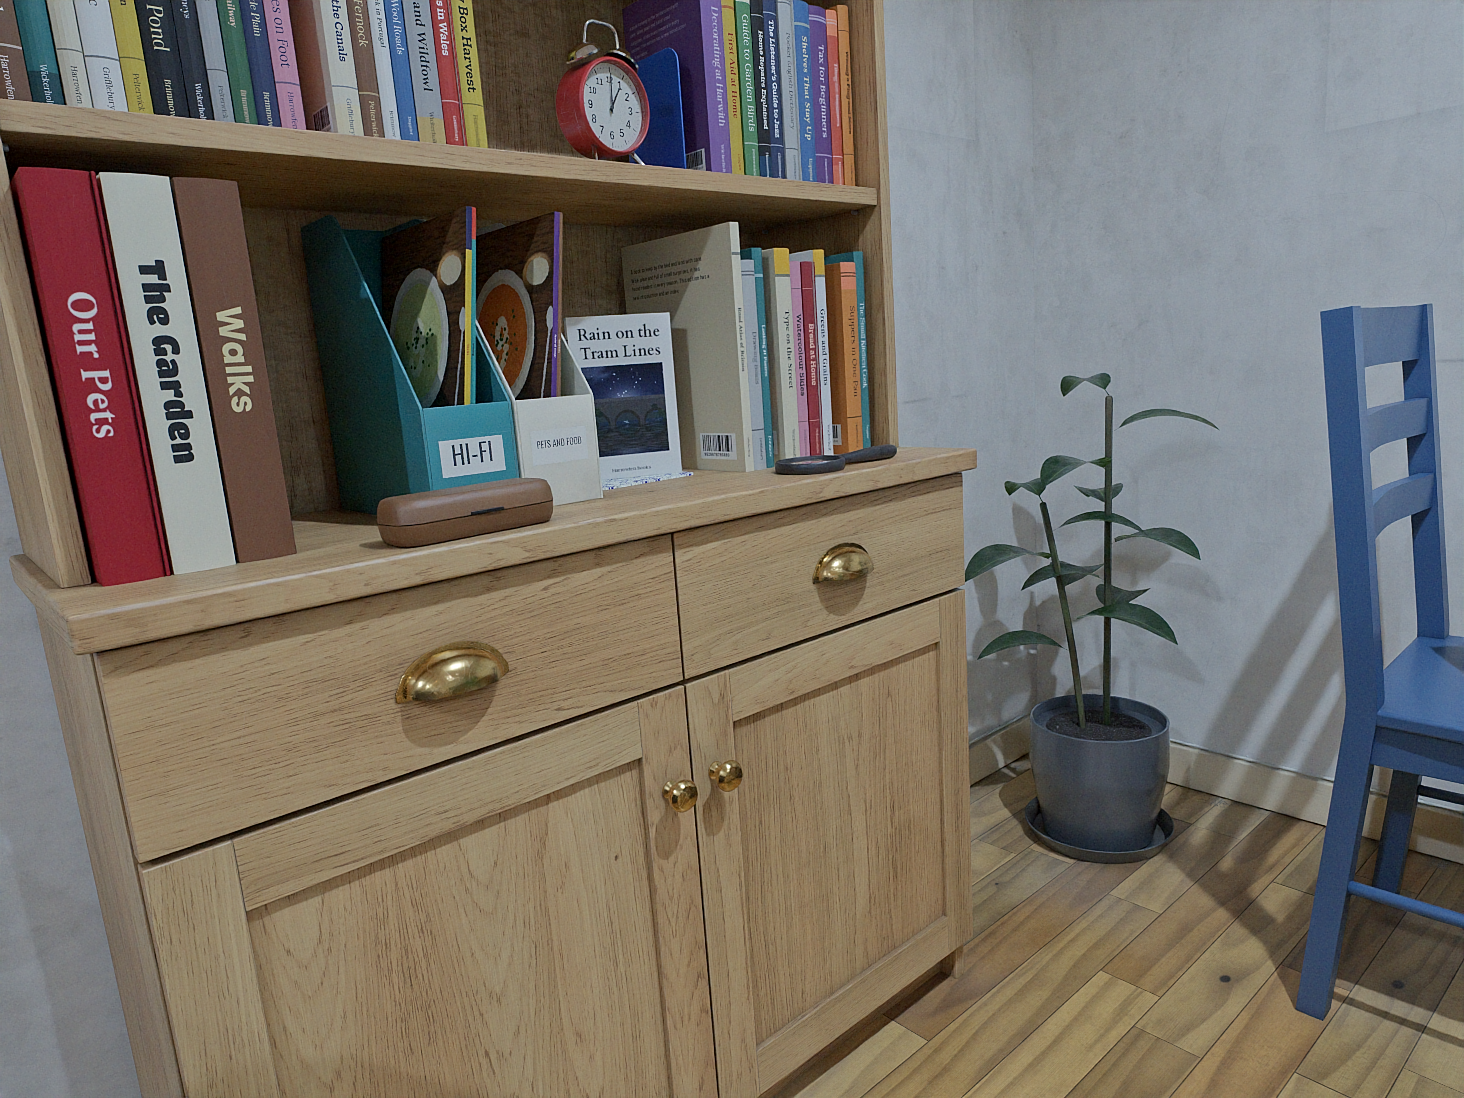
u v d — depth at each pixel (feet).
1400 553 5.381
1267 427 5.781
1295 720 5.964
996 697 6.969
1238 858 5.624
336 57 2.791
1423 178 5.000
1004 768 7.041
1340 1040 4.142
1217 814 6.154
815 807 3.832
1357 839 4.062
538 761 2.919
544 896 3.014
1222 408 5.955
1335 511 3.860
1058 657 7.148
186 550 2.465
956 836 4.479
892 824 4.183
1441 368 5.088
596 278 4.270
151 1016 2.605
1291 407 5.663
